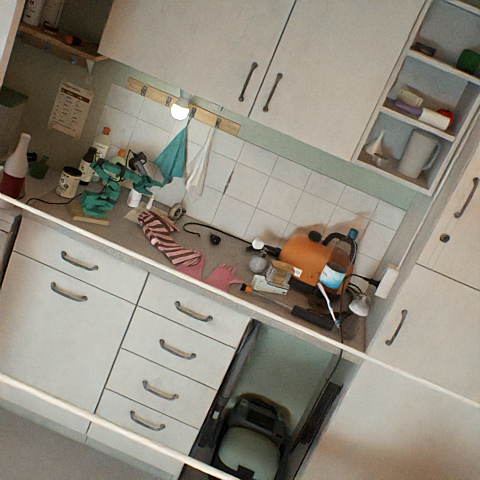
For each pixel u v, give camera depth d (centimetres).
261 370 345.7
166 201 326.4
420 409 272.2
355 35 259.4
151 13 268.4
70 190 291.7
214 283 272.8
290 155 312.1
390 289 276.3
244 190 319.1
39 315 285.8
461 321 259.3
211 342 277.5
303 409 348.4
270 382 346.8
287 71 267.0
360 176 310.1
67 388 294.1
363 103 266.2
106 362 287.5
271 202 318.8
